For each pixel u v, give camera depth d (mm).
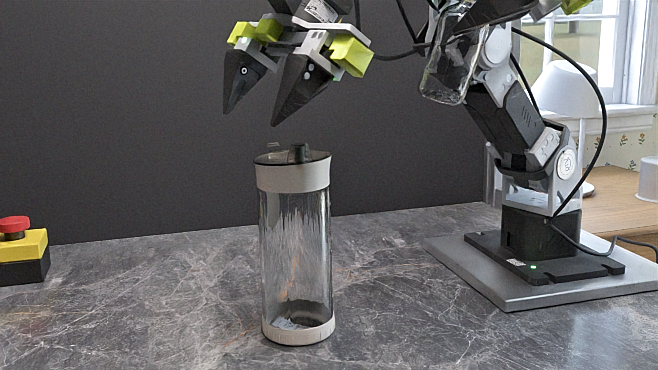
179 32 966
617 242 1564
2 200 952
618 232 1512
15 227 834
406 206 1130
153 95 976
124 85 962
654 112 2214
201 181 1024
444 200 1147
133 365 629
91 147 969
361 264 878
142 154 991
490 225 1031
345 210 1101
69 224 985
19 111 932
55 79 935
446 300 758
